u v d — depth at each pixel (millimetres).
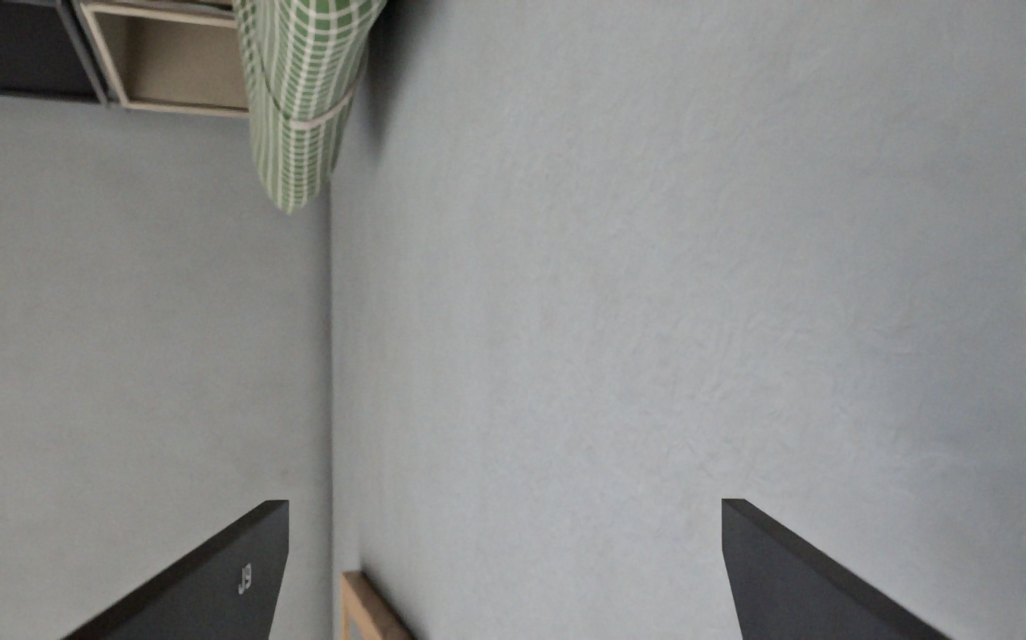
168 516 1280
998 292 134
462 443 489
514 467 389
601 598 289
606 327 287
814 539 179
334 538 1301
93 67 1162
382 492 802
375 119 869
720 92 216
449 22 530
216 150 1380
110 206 1315
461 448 491
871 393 162
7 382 1236
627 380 270
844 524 170
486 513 436
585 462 304
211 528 1297
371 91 902
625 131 273
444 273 539
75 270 1287
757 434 199
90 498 1250
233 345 1345
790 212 188
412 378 650
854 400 167
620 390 275
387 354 777
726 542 147
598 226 294
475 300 461
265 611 136
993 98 136
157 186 1342
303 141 713
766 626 125
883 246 159
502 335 410
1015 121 132
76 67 1280
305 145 723
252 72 850
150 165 1343
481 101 452
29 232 1274
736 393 208
